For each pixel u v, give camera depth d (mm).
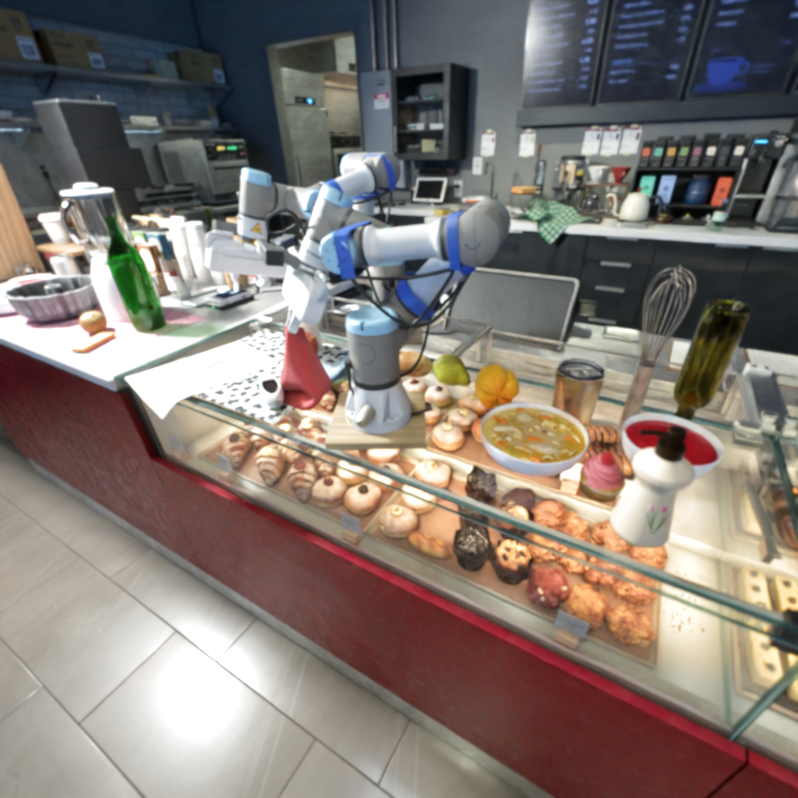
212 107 3895
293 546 970
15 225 1779
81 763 1073
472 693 876
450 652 838
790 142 2035
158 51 3616
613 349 1272
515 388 799
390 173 984
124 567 1582
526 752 883
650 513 516
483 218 567
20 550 1660
